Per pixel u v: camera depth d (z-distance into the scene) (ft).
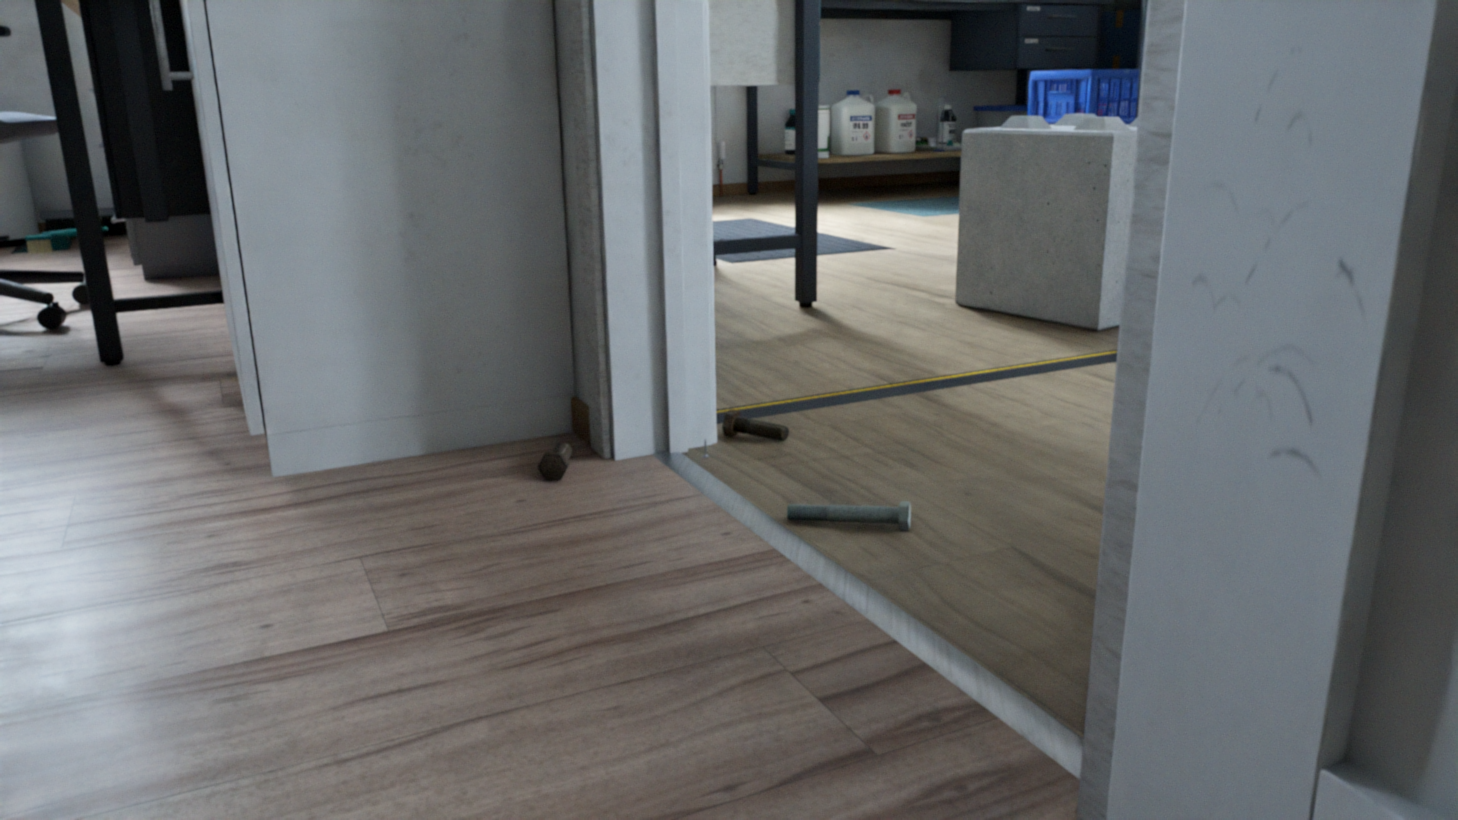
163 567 3.942
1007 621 3.439
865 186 18.357
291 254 4.656
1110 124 7.311
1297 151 1.294
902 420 5.521
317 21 4.479
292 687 3.128
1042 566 3.826
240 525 4.316
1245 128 1.357
